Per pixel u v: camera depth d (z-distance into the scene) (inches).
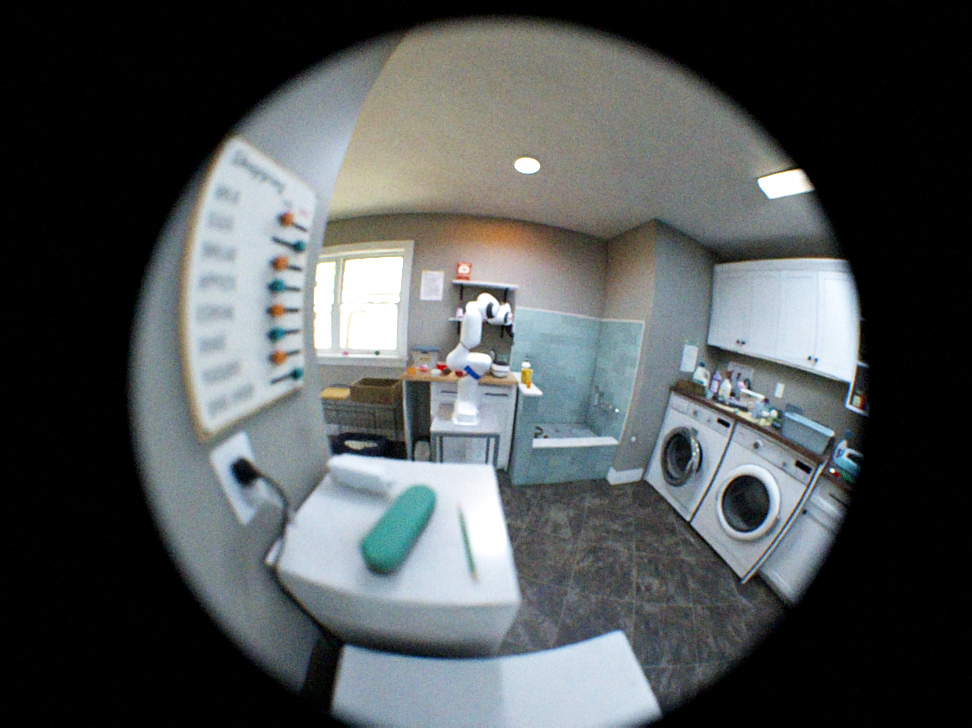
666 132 19.92
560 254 84.85
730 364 65.40
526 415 71.13
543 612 33.72
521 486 77.34
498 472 84.60
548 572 44.11
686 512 55.60
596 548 50.54
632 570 41.82
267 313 9.07
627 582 38.64
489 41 8.67
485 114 25.97
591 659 7.87
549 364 96.24
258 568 6.37
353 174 41.67
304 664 5.05
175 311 3.16
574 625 30.02
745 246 44.08
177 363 3.65
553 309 90.69
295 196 8.21
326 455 17.20
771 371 46.66
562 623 30.79
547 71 14.09
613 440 80.12
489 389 75.30
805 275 23.58
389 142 31.89
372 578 7.98
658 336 65.43
